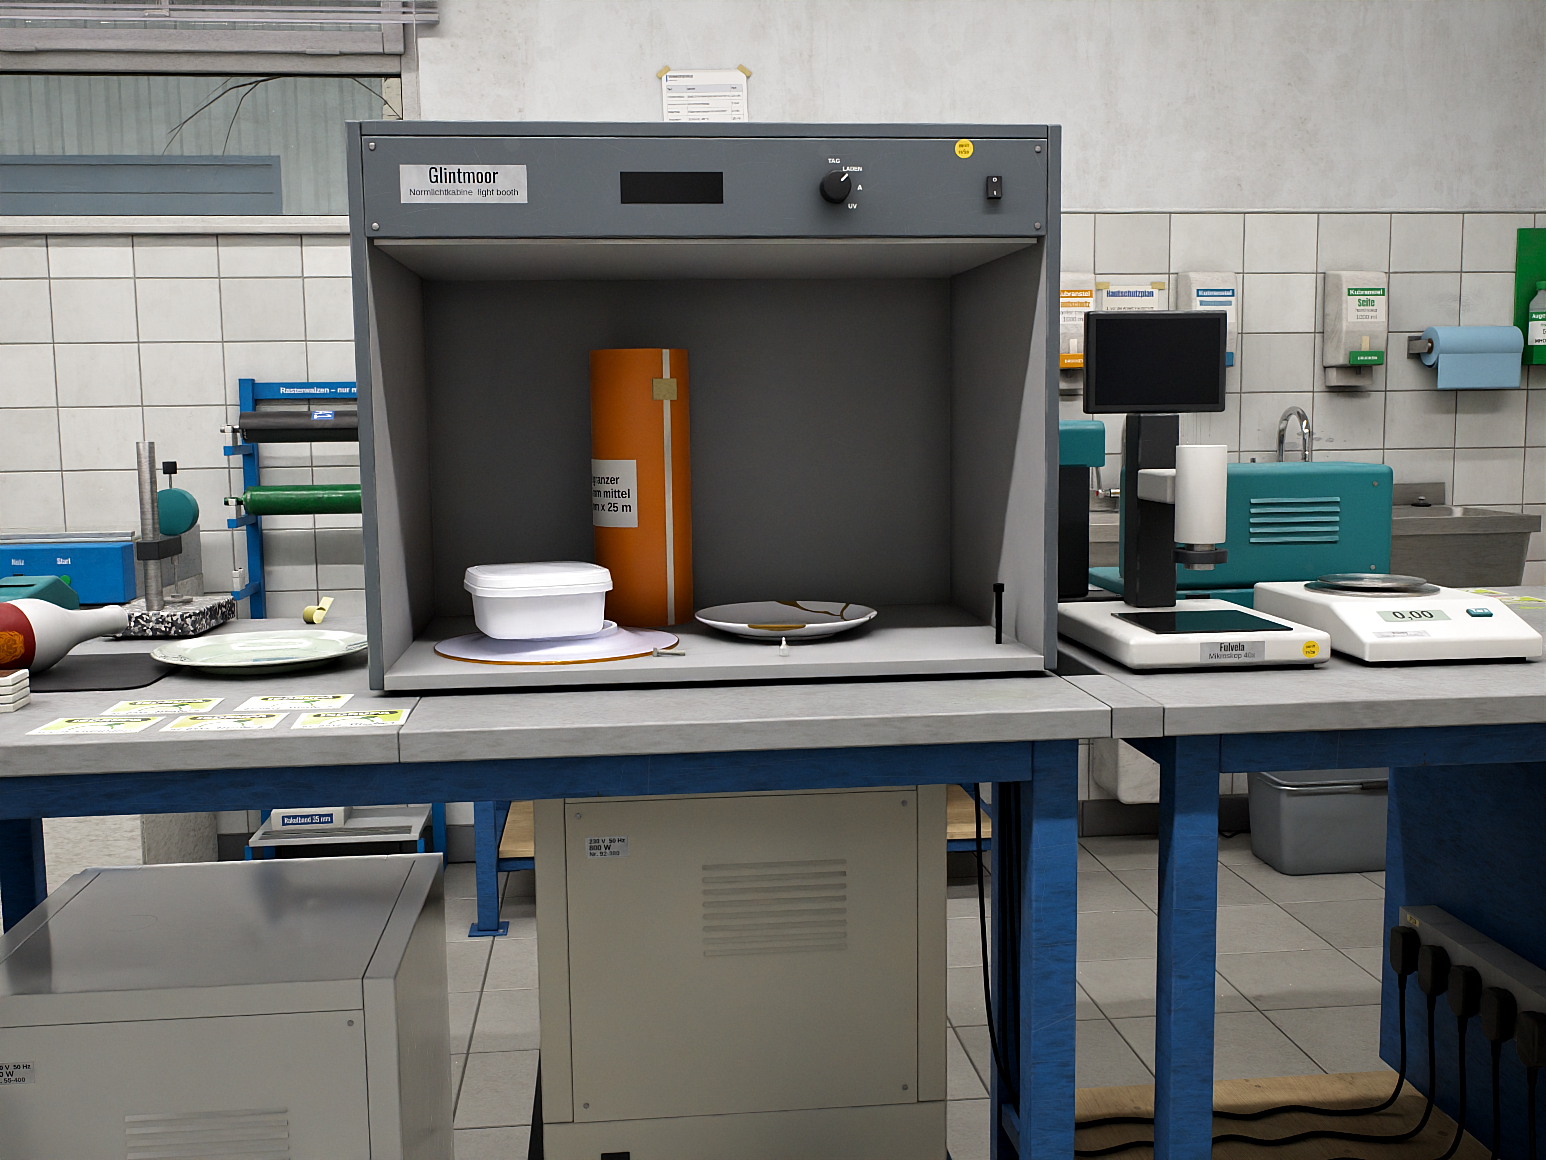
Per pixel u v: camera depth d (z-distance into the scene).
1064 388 3.920
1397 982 2.256
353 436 3.591
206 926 1.811
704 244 1.525
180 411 3.766
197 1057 1.630
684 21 3.784
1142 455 1.794
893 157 1.509
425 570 1.860
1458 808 2.080
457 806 3.943
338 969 1.665
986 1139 2.433
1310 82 3.959
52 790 1.366
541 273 1.824
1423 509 4.011
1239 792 4.154
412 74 3.820
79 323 3.719
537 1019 2.936
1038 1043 1.487
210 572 3.816
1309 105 3.965
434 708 1.464
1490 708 1.466
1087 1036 2.824
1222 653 1.595
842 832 1.705
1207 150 3.951
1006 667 1.579
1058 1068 1.492
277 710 1.465
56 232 3.664
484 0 3.731
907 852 1.715
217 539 3.809
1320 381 4.049
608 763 1.413
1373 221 4.015
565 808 1.670
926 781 1.446
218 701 1.510
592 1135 1.714
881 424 1.986
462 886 3.765
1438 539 3.670
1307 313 4.025
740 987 1.713
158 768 1.346
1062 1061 1.491
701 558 1.982
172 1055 1.627
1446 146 4.014
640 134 1.482
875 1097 1.743
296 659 1.639
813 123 1.498
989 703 1.454
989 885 3.719
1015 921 2.188
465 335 1.920
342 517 3.833
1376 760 1.489
